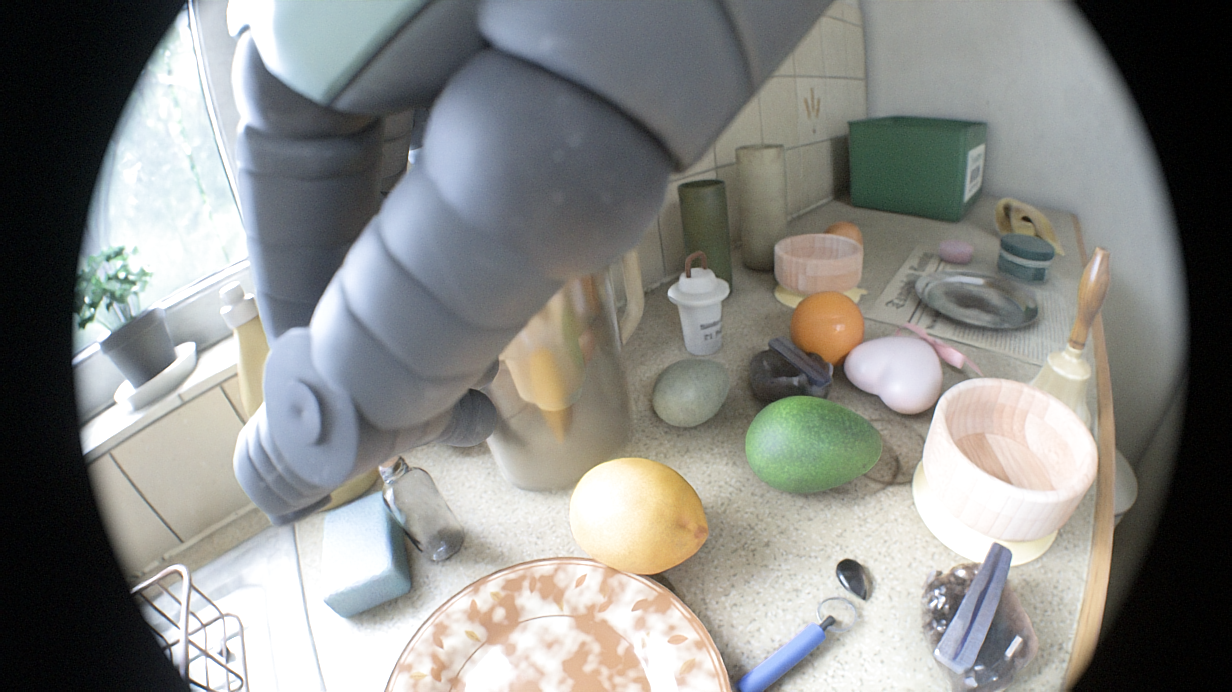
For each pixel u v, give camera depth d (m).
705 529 0.236
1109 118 0.568
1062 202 0.752
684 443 0.367
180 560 0.283
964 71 0.802
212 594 0.252
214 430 0.313
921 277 0.526
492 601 0.241
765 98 0.728
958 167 0.690
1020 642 0.137
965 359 0.347
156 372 0.285
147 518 0.265
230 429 0.324
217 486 0.321
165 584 0.253
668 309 0.598
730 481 0.321
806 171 0.892
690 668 0.191
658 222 0.640
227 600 0.253
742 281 0.641
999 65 0.726
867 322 0.483
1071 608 0.158
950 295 0.495
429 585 0.271
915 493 0.269
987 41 0.717
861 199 0.897
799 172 0.872
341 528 0.285
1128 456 0.769
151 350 0.278
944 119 0.894
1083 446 0.190
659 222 0.640
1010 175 0.835
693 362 0.368
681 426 0.367
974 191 0.815
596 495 0.244
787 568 0.248
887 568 0.229
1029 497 0.174
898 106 0.985
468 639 0.220
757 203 0.608
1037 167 0.769
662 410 0.358
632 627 0.219
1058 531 0.203
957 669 0.138
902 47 0.891
